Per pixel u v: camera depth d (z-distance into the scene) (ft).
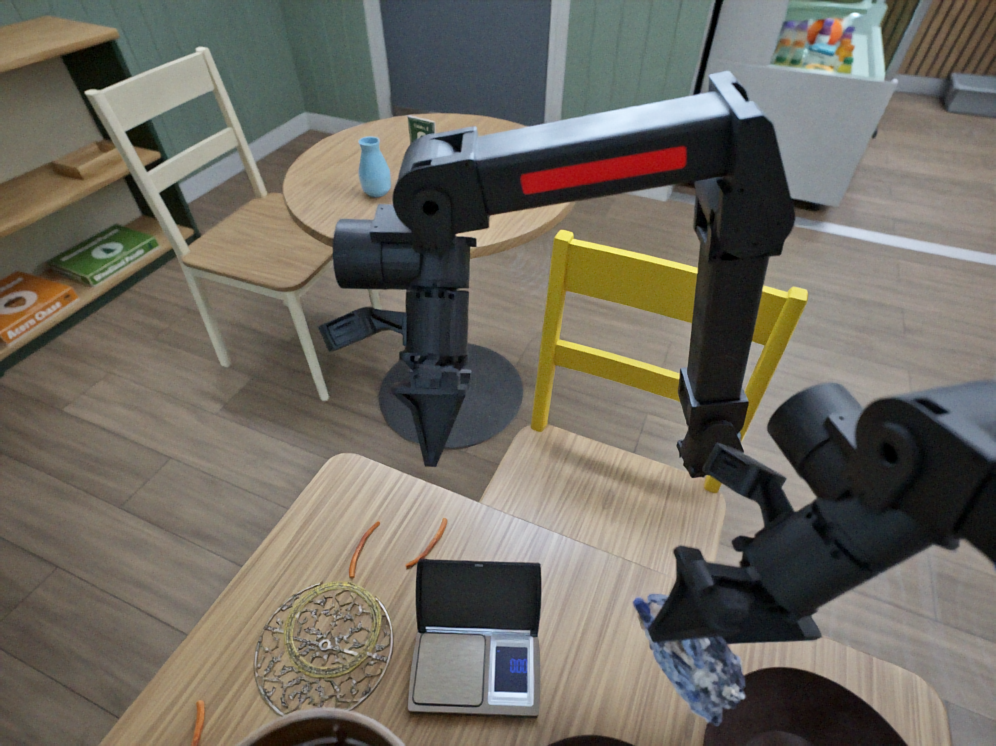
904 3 11.189
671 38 7.320
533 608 1.843
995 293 7.217
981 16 10.938
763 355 2.761
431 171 1.379
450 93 9.062
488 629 1.852
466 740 1.672
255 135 9.512
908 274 7.500
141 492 5.090
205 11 8.059
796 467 1.293
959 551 4.741
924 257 7.779
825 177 8.129
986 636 4.267
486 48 8.362
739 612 1.196
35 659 4.115
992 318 6.870
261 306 6.946
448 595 1.842
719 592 1.185
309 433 5.576
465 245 1.637
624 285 2.896
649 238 8.061
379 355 6.353
